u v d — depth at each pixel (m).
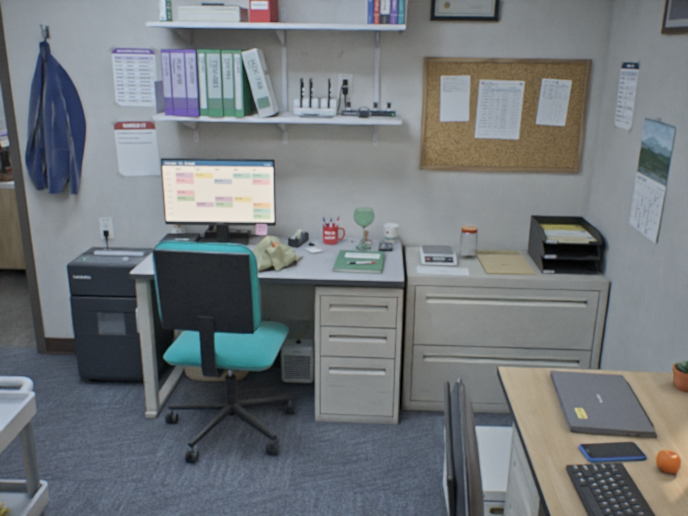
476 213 3.460
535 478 1.582
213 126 3.393
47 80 3.282
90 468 2.797
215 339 2.921
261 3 2.927
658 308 2.534
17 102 3.406
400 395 3.416
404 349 3.212
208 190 3.211
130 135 3.427
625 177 2.912
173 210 3.240
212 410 3.252
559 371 2.044
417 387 3.244
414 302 3.376
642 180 2.712
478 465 1.300
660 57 2.579
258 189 3.210
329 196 3.472
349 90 3.302
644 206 2.685
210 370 2.716
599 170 3.261
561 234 3.218
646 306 2.648
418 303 3.115
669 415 1.844
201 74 3.027
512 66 3.228
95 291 3.302
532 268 3.202
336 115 3.213
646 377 2.056
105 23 3.270
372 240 3.464
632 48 2.872
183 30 3.130
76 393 3.392
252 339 2.929
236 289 2.588
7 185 4.738
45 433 3.042
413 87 3.288
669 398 1.934
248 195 3.219
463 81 3.258
